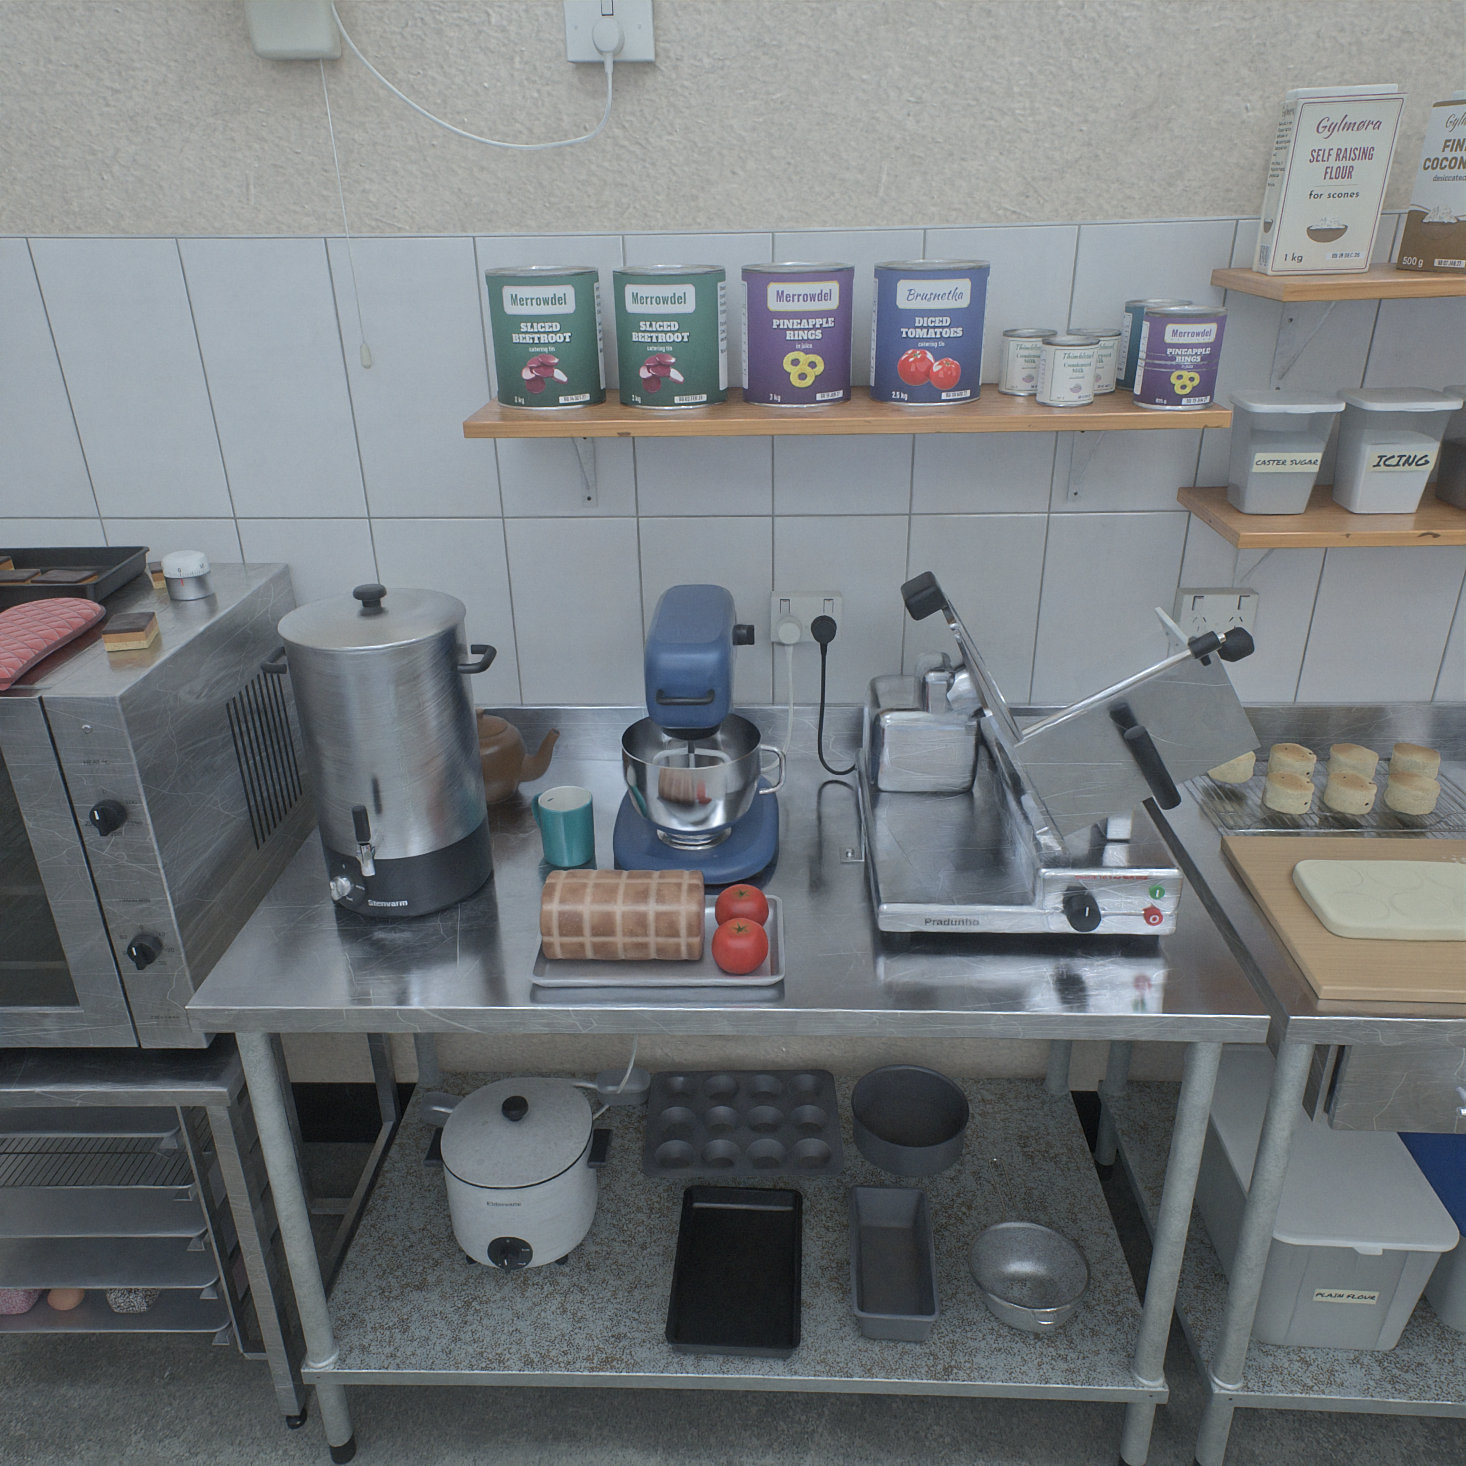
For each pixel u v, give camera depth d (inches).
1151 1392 67.64
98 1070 65.02
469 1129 75.12
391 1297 73.79
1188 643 52.48
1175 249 66.83
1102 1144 90.93
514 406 64.69
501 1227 73.13
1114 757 55.33
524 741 80.31
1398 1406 67.19
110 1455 74.55
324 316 70.00
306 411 72.37
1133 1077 91.98
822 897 64.66
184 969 62.30
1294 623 75.77
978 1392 68.25
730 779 63.43
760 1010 56.05
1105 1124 90.08
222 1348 80.87
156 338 70.91
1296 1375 68.31
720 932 57.94
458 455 73.15
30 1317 76.10
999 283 67.85
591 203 67.11
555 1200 73.20
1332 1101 58.21
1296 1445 73.70
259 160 66.89
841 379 64.08
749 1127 85.46
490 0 63.24
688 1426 75.05
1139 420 60.45
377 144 66.30
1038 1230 77.47
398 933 62.31
